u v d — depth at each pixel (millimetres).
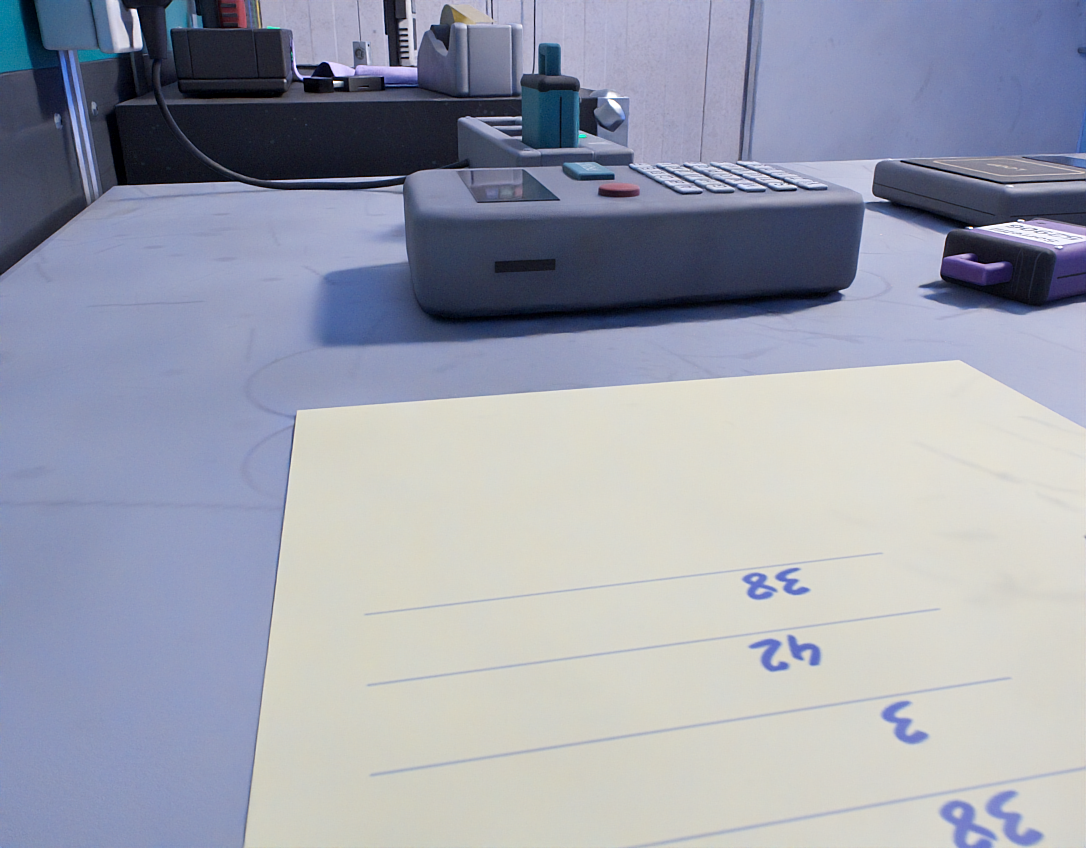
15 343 310
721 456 226
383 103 698
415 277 330
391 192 602
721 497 207
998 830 121
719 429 242
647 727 139
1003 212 459
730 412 252
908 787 128
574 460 224
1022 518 198
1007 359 295
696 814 123
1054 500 206
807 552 185
